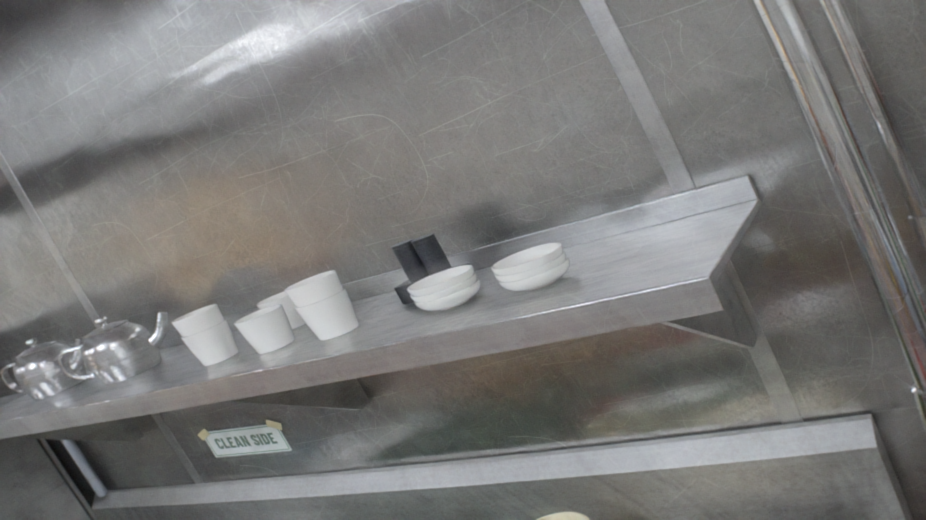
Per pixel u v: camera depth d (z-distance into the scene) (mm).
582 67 1003
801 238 963
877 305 951
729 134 954
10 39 1457
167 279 1512
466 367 1270
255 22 1196
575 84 1016
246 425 1575
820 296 979
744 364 1059
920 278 917
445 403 1319
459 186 1149
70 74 1418
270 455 1578
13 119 1540
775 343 1029
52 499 1838
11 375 1919
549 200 1095
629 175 1031
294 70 1198
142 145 1404
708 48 927
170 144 1372
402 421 1378
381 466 1447
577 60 1003
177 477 1761
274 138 1266
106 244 1555
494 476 1280
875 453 970
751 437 1068
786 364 1033
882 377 981
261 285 1404
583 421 1210
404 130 1154
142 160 1418
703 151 977
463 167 1135
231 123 1293
